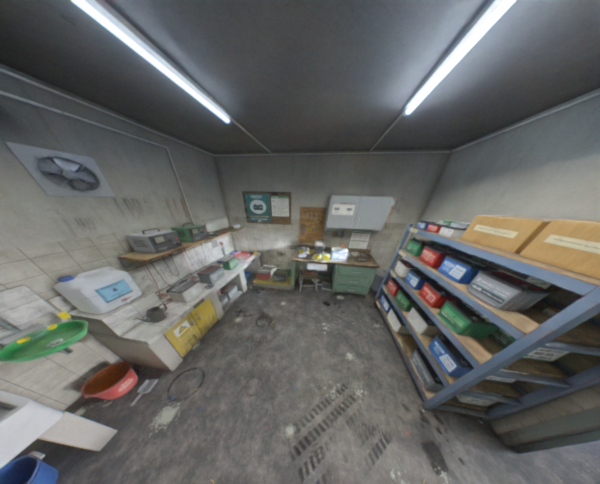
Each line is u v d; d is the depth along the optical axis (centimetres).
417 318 146.3
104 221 123.7
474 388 100.5
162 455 96.5
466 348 95.1
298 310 226.5
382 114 116.0
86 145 109.7
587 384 75.2
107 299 110.0
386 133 144.0
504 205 123.2
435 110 109.4
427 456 98.7
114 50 70.3
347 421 113.5
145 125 141.9
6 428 64.0
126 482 87.1
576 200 87.9
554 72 75.9
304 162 214.5
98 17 52.6
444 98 96.7
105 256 127.0
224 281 199.2
